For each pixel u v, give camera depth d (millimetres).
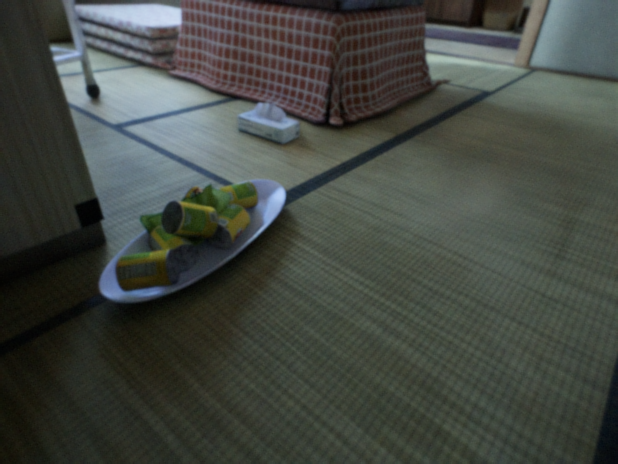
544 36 2944
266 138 1667
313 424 650
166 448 611
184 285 838
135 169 1380
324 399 687
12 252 873
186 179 1337
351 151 1605
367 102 1955
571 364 776
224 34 2124
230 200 1099
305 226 1132
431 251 1059
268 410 666
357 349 778
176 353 753
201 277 864
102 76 2345
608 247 1113
